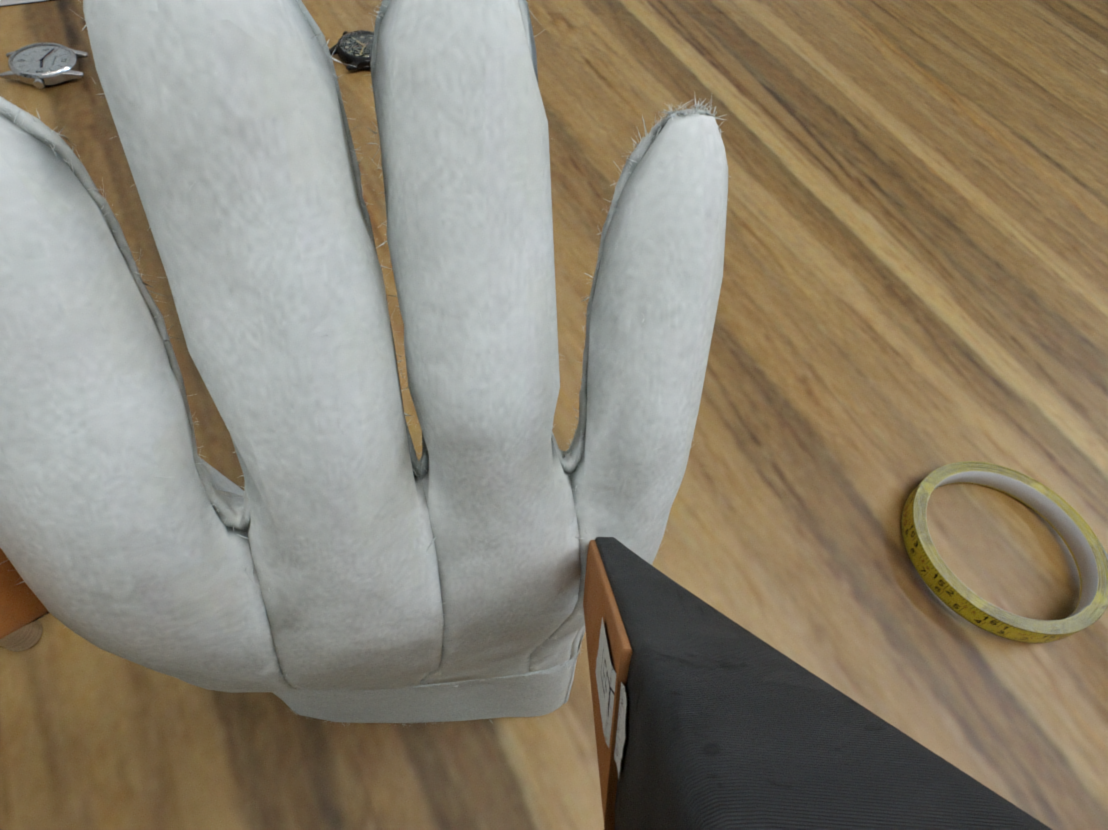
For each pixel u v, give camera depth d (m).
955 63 0.576
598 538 0.129
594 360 0.114
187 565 0.101
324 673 0.133
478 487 0.112
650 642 0.072
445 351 0.096
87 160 0.408
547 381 0.103
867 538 0.328
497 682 0.216
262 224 0.081
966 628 0.309
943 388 0.384
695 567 0.311
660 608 0.085
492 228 0.089
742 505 0.331
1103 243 0.468
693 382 0.114
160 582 0.100
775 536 0.323
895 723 0.284
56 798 0.240
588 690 0.278
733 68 0.537
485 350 0.096
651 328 0.108
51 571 0.095
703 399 0.362
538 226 0.093
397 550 0.115
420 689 0.209
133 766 0.248
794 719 0.056
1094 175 0.509
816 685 0.064
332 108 0.081
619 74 0.516
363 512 0.105
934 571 0.307
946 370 0.391
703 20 0.571
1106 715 0.295
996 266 0.444
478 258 0.091
